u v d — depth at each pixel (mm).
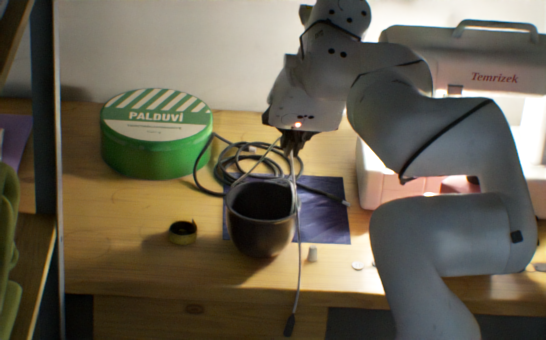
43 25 1678
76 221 2097
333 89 1614
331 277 2017
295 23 2353
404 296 1298
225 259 2038
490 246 1331
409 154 1373
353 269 2038
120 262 2012
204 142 2231
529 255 1347
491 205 1343
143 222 2108
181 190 2195
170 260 2026
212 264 2024
